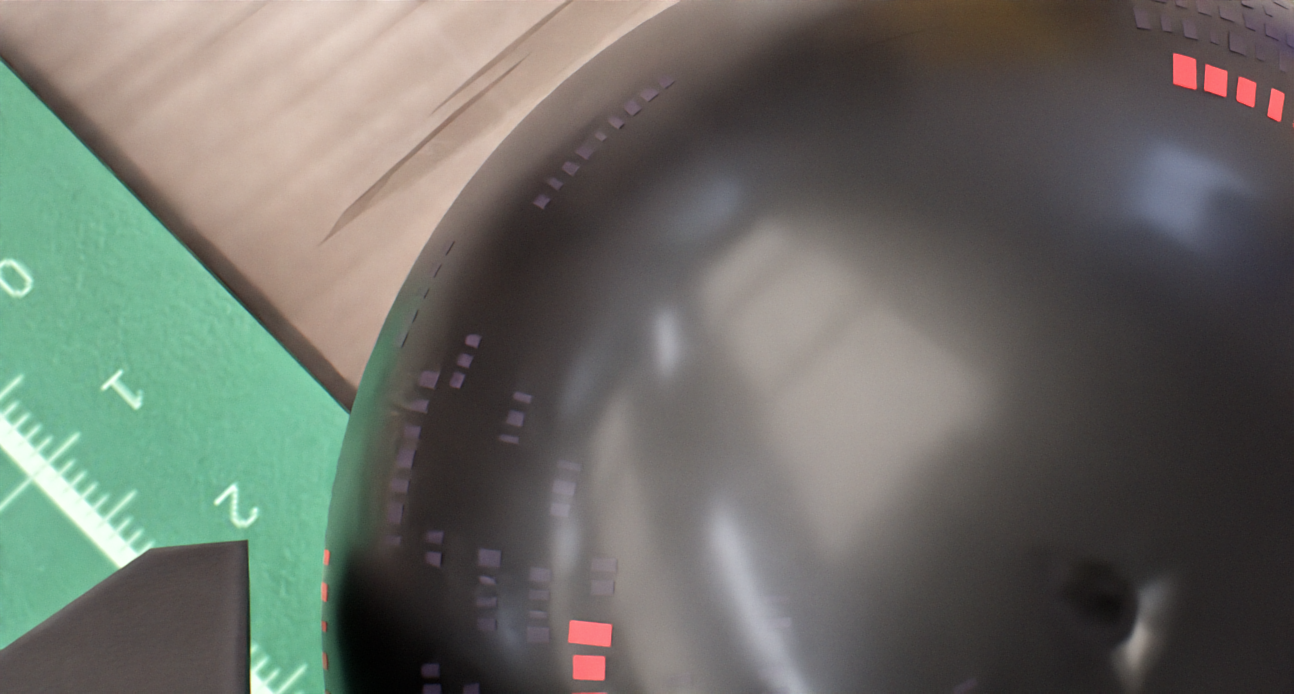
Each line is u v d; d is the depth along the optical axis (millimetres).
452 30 145
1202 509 79
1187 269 82
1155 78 86
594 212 85
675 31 93
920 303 80
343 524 89
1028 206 82
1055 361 79
